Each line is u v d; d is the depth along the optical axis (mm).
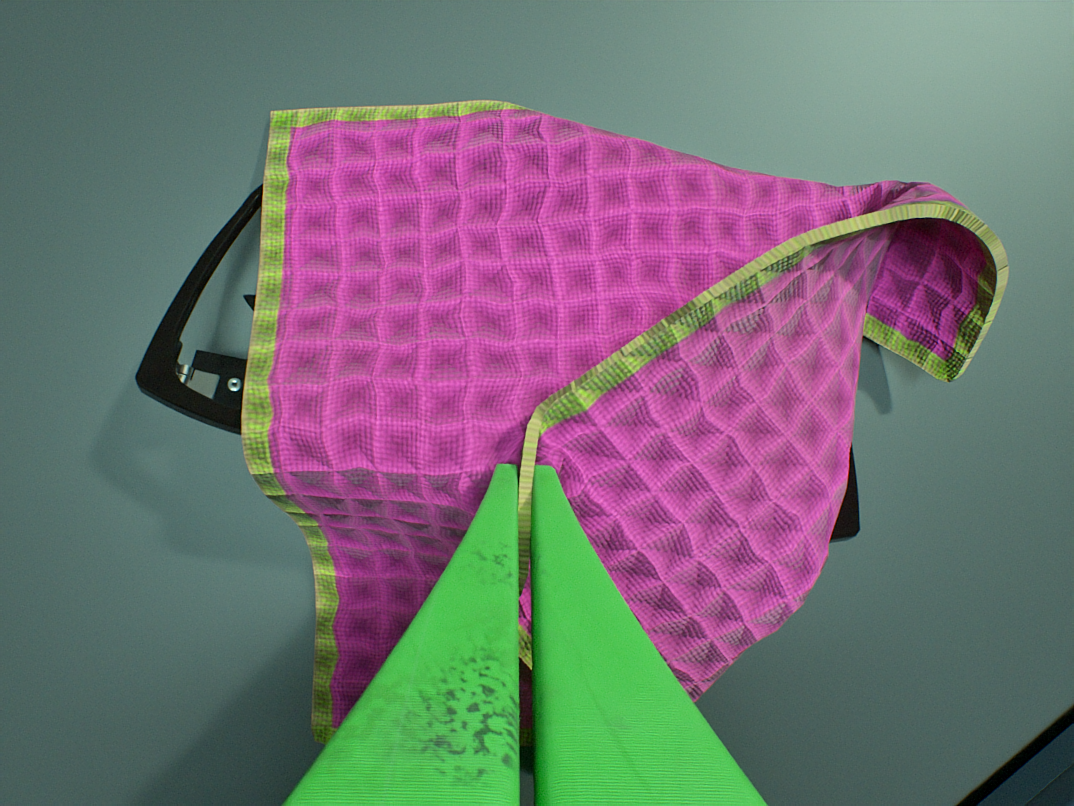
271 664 189
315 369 152
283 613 189
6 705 186
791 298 142
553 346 159
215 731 189
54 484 184
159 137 182
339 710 188
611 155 170
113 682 187
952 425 196
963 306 173
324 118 179
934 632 198
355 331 157
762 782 197
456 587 116
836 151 190
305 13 182
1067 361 196
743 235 176
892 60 190
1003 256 152
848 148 191
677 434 144
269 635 189
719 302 133
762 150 189
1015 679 200
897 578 197
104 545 185
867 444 195
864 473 195
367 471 149
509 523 129
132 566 186
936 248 174
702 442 146
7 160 180
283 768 190
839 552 196
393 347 155
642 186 169
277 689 189
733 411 145
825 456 152
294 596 189
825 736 198
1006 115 192
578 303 164
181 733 189
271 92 182
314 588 189
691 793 91
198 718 189
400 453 146
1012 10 191
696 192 172
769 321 142
